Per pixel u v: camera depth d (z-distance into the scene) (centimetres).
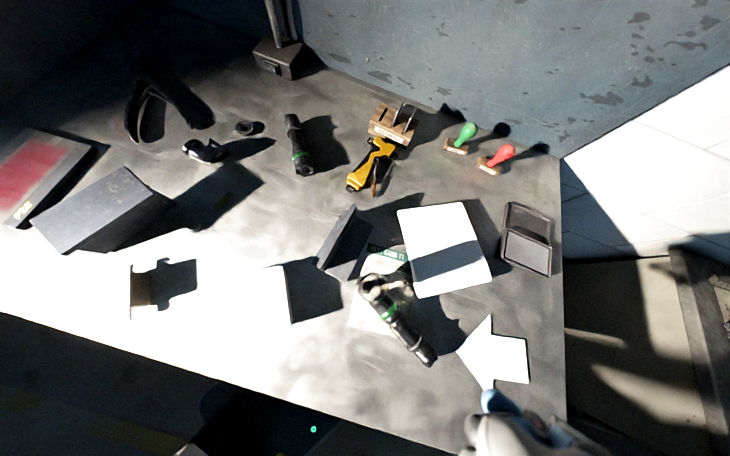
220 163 36.3
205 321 28.6
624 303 76.5
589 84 35.6
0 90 32.8
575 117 41.0
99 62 38.7
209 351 27.7
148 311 28.0
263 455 71.5
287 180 37.3
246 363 27.9
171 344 27.3
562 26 30.5
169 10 45.6
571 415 102.2
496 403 16.6
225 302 26.8
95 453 82.9
